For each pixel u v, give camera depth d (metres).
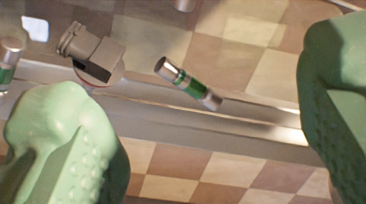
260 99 0.301
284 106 0.303
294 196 2.033
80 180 0.067
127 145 1.681
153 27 1.263
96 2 1.191
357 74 0.056
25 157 0.069
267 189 1.974
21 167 0.068
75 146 0.067
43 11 1.205
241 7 1.224
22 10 1.200
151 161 1.768
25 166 0.068
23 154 0.069
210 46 1.326
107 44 0.200
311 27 0.064
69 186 0.063
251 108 0.297
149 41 1.301
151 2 1.199
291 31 1.296
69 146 0.067
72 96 0.071
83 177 0.067
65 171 0.062
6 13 1.205
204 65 1.384
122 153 0.083
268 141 0.294
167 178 1.869
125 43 1.303
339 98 0.057
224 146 0.296
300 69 0.066
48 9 1.201
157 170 1.819
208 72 1.408
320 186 1.974
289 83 1.463
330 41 0.059
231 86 1.461
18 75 0.265
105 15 1.224
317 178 1.922
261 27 1.280
